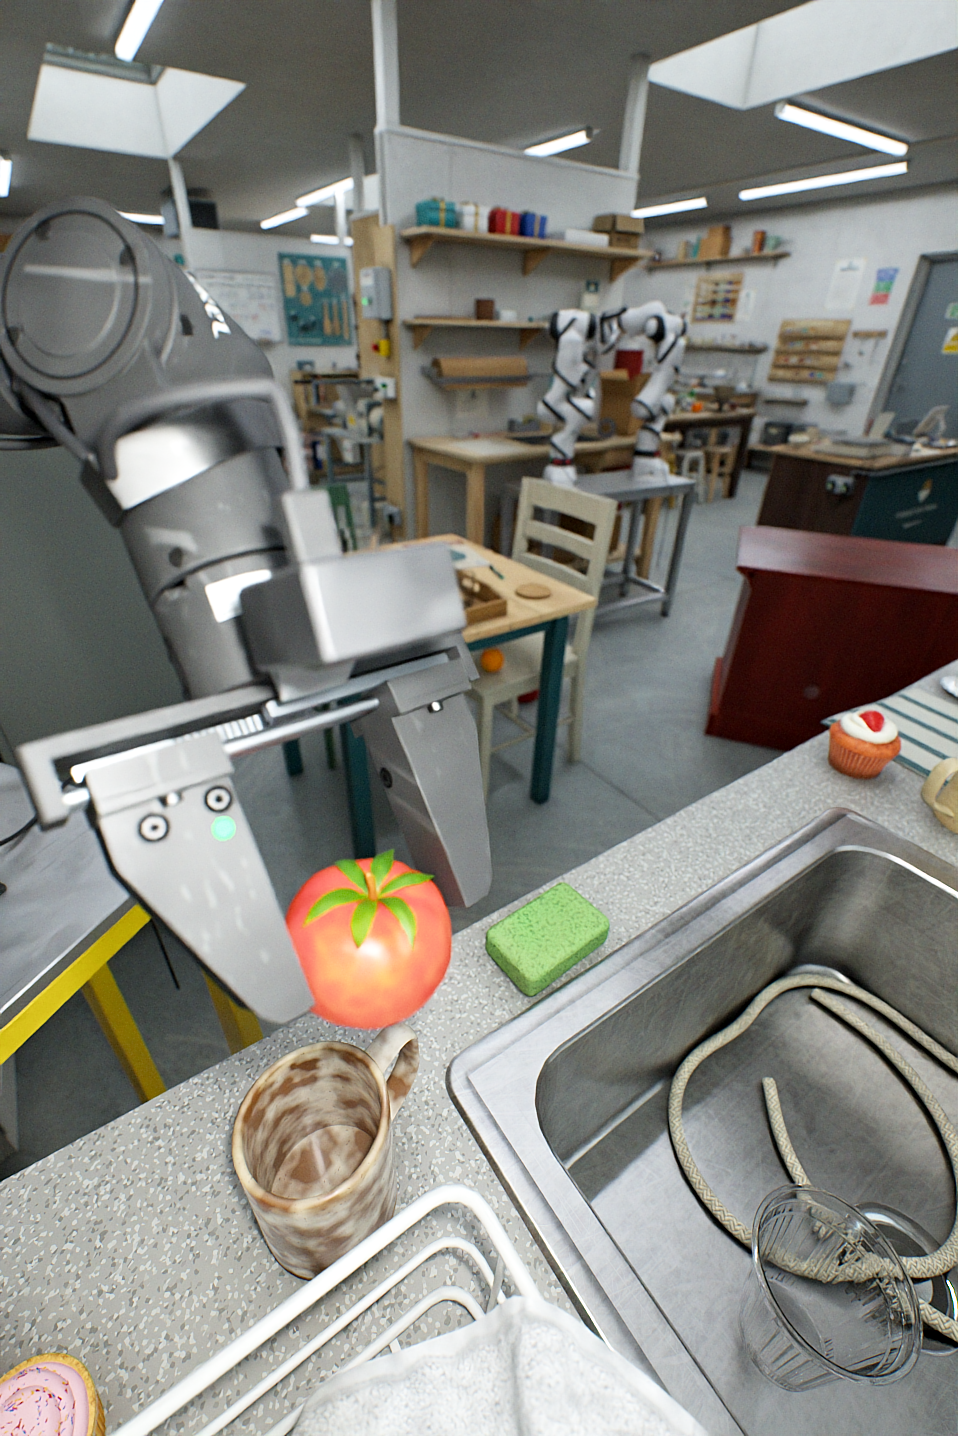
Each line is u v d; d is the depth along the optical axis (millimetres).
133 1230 355
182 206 5238
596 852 1878
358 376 6578
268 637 151
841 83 3384
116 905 517
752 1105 576
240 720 202
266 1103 343
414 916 192
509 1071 433
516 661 1978
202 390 140
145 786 160
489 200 2960
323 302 6142
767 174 5215
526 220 2913
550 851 1879
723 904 564
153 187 6145
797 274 6582
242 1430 291
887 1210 507
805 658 2160
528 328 3295
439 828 214
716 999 599
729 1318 451
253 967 168
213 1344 316
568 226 3241
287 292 5927
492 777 2189
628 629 3318
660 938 530
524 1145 394
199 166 5327
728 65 3609
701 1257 481
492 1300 280
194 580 180
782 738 2333
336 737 2391
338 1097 378
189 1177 378
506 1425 227
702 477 5731
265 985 169
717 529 5089
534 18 2747
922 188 5546
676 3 2605
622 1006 480
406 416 3208
